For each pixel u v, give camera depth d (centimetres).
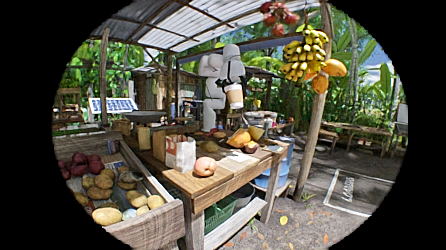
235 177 58.6
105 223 28.6
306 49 64.3
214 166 51.5
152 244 34.4
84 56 560.6
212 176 53.1
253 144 77.4
